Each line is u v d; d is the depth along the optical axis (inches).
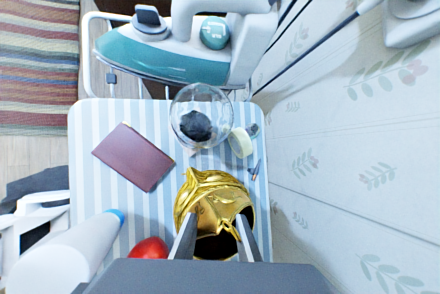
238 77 9.96
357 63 8.04
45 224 22.26
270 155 16.49
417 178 6.16
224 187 6.59
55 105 36.10
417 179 6.16
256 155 11.54
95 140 9.01
